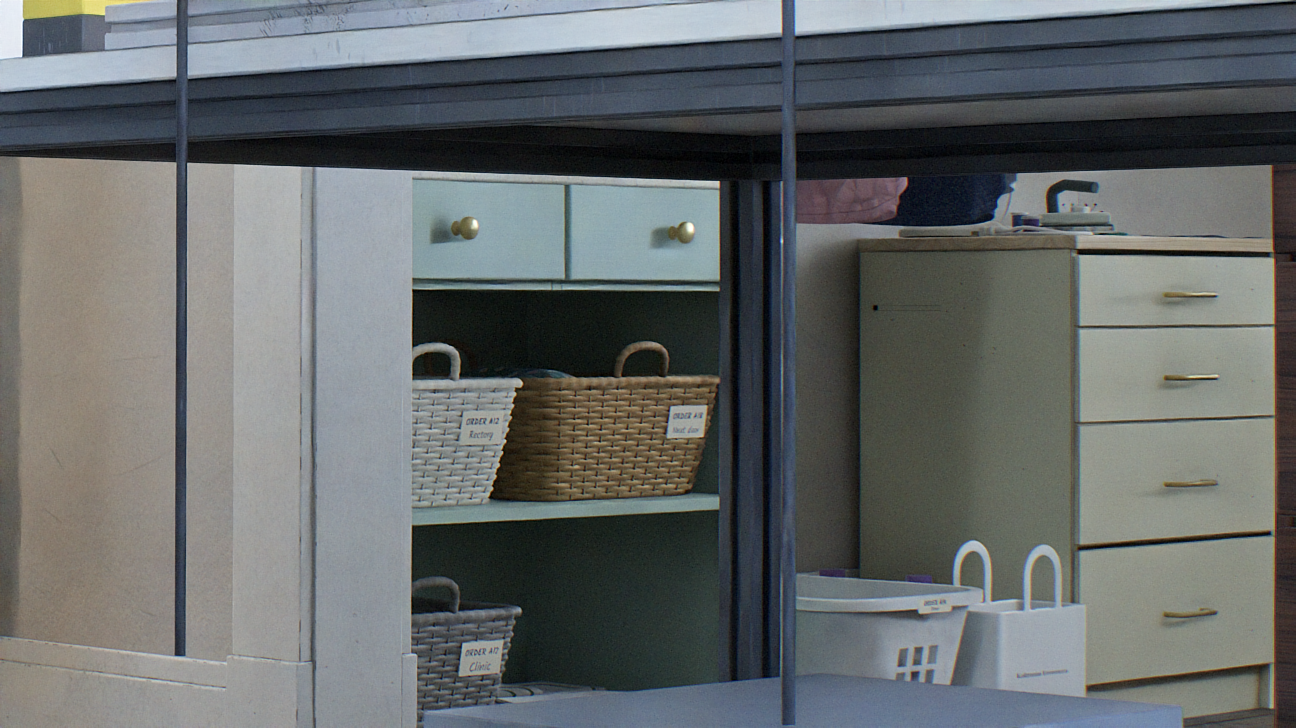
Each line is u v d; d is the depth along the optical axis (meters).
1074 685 5.491
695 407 5.099
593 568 5.358
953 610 5.307
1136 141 2.722
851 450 5.987
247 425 4.377
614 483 5.027
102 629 4.607
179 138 2.200
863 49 1.871
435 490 4.815
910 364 5.878
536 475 4.960
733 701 2.408
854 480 5.990
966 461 5.783
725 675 3.013
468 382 4.819
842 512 5.968
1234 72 1.694
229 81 2.261
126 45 2.344
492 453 4.872
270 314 4.352
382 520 4.373
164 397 4.529
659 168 2.943
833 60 1.888
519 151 2.858
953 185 5.567
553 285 4.879
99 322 4.632
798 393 5.909
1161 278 5.769
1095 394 5.649
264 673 4.328
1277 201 2.840
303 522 4.302
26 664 4.696
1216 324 5.861
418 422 4.776
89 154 2.586
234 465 4.393
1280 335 2.834
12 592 4.752
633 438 5.035
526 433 4.959
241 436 4.385
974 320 5.781
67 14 2.466
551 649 5.418
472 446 4.845
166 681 4.486
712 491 5.185
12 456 4.762
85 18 2.451
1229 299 5.886
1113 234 5.996
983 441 5.758
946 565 5.806
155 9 2.322
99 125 2.360
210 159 2.654
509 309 5.457
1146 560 5.721
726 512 3.019
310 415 4.314
